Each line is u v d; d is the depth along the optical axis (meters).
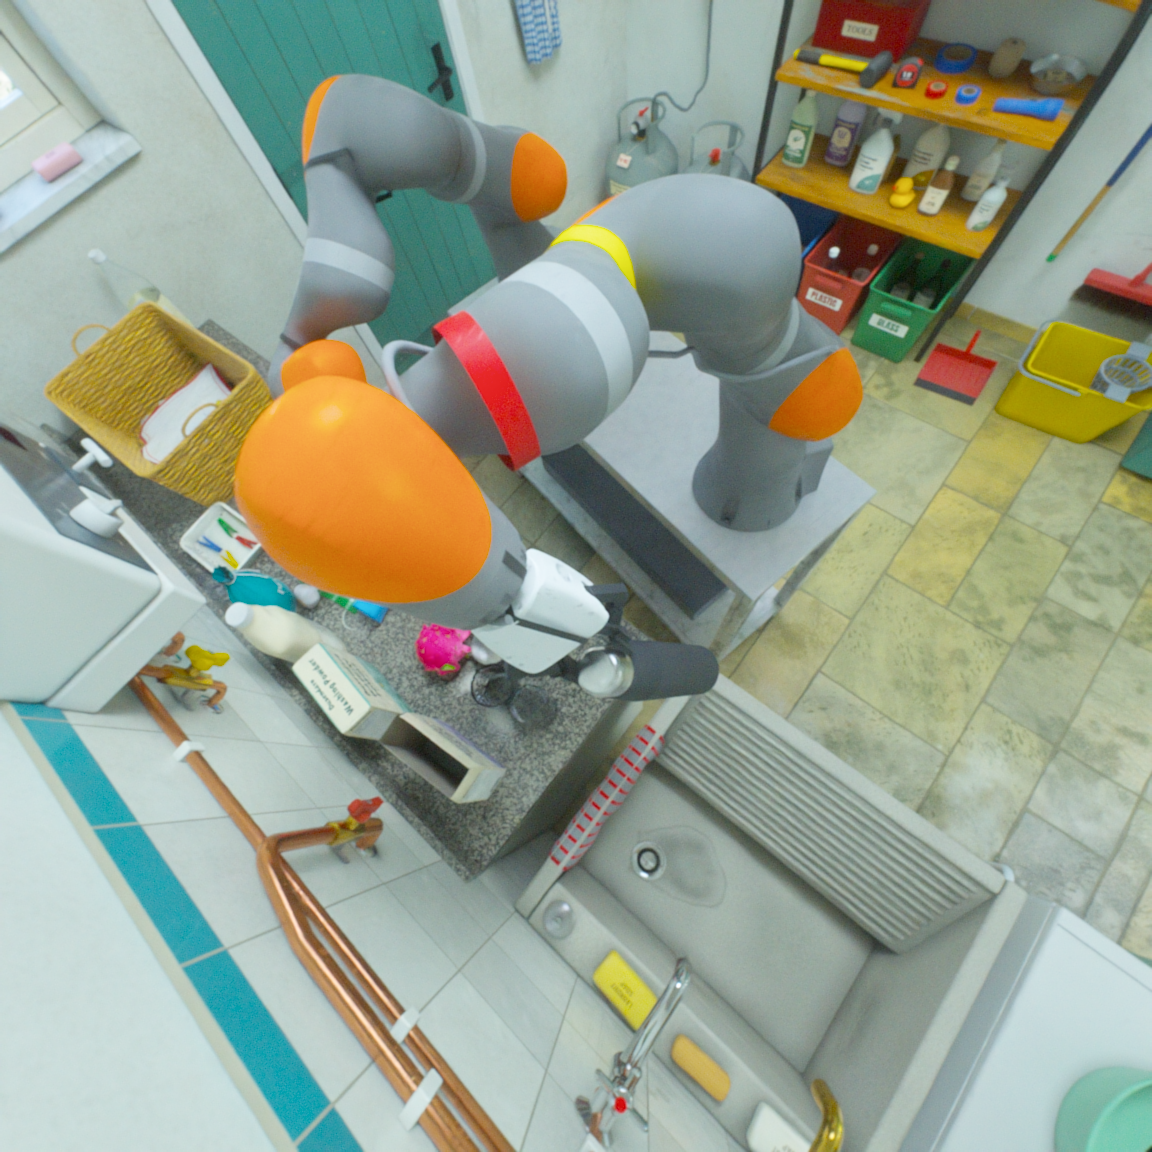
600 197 2.808
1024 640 1.825
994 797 1.669
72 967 0.360
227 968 0.431
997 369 2.226
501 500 2.326
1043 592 1.876
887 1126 0.797
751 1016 1.084
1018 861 1.601
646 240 0.471
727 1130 0.821
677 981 0.638
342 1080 0.423
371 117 0.745
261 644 0.967
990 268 2.137
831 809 1.000
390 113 0.742
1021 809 1.649
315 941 0.496
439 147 0.793
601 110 2.475
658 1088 0.783
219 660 0.760
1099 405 1.879
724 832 1.214
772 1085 0.858
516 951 0.834
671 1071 0.856
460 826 1.018
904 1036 0.869
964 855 0.906
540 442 0.420
